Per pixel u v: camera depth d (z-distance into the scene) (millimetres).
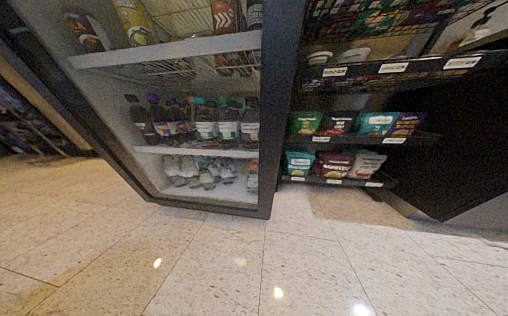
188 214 587
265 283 340
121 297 316
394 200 607
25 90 1044
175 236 478
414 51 538
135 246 442
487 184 349
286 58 166
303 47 591
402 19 404
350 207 621
